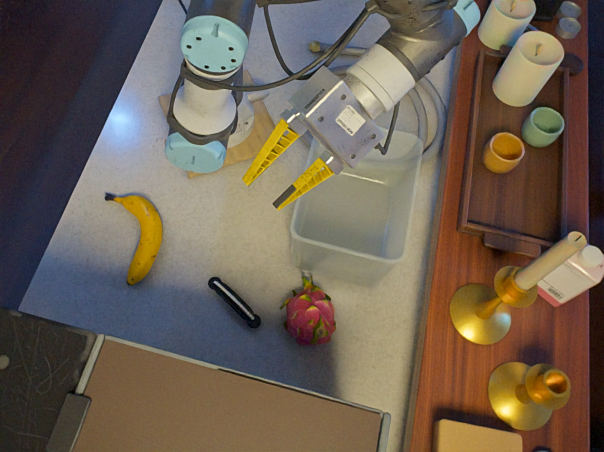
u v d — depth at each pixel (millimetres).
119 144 1063
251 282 946
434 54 600
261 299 933
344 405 541
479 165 917
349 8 1234
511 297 698
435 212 926
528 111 968
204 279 946
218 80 722
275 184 1031
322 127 600
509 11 1006
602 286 1904
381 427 536
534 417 742
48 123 2153
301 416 536
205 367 555
